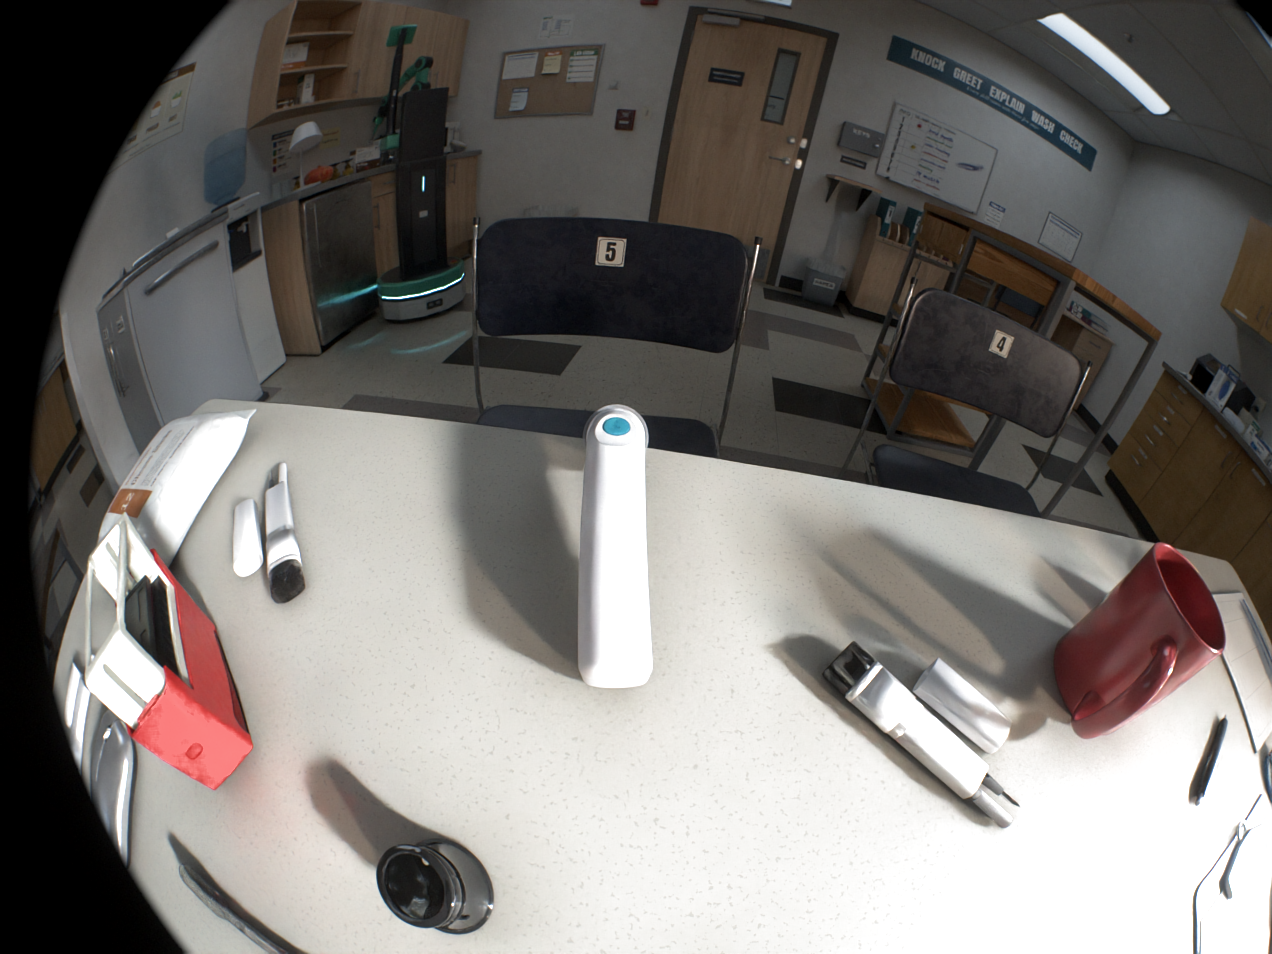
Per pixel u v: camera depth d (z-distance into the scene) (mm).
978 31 1553
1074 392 814
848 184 2645
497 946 85
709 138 2447
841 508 289
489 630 179
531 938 92
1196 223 1436
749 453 1565
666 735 165
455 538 209
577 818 132
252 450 204
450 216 2368
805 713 183
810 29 1798
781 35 1853
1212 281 1447
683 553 237
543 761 145
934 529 294
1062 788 161
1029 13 991
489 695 158
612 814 137
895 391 2083
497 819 123
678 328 765
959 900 121
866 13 1648
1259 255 838
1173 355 1951
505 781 134
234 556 137
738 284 714
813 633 216
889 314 1893
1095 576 296
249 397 965
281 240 1079
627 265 692
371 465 229
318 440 231
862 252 2898
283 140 862
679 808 144
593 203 2777
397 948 66
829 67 2008
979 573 270
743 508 271
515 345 1844
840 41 1851
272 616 139
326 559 174
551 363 1772
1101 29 698
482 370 1649
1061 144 2048
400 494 219
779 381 2016
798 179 2642
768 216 2855
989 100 1968
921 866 134
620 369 1826
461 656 166
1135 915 90
